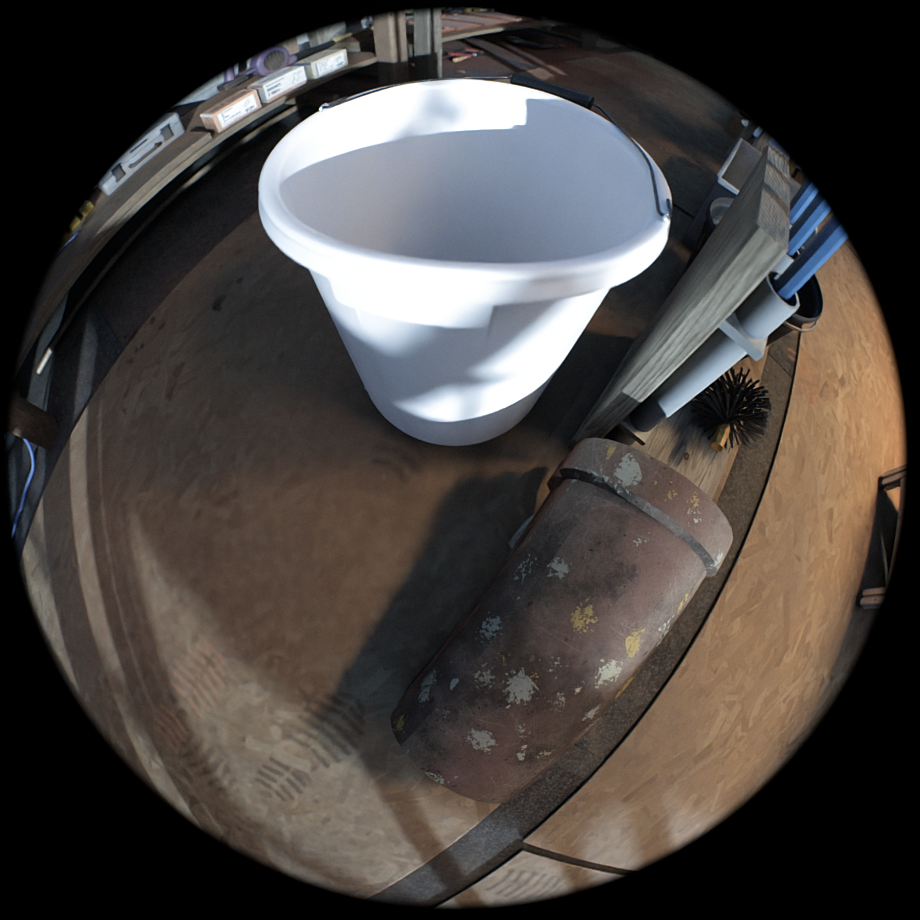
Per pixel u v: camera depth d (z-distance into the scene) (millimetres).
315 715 518
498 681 365
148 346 685
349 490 613
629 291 718
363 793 481
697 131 993
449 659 419
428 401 439
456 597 575
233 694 519
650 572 360
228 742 491
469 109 338
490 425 530
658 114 1003
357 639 555
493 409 468
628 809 463
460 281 212
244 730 502
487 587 517
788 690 507
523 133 358
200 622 549
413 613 568
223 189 835
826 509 606
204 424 638
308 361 668
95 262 797
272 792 468
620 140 281
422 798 482
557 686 349
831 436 651
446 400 428
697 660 541
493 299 222
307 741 505
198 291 719
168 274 751
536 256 531
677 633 564
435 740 360
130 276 760
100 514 588
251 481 614
